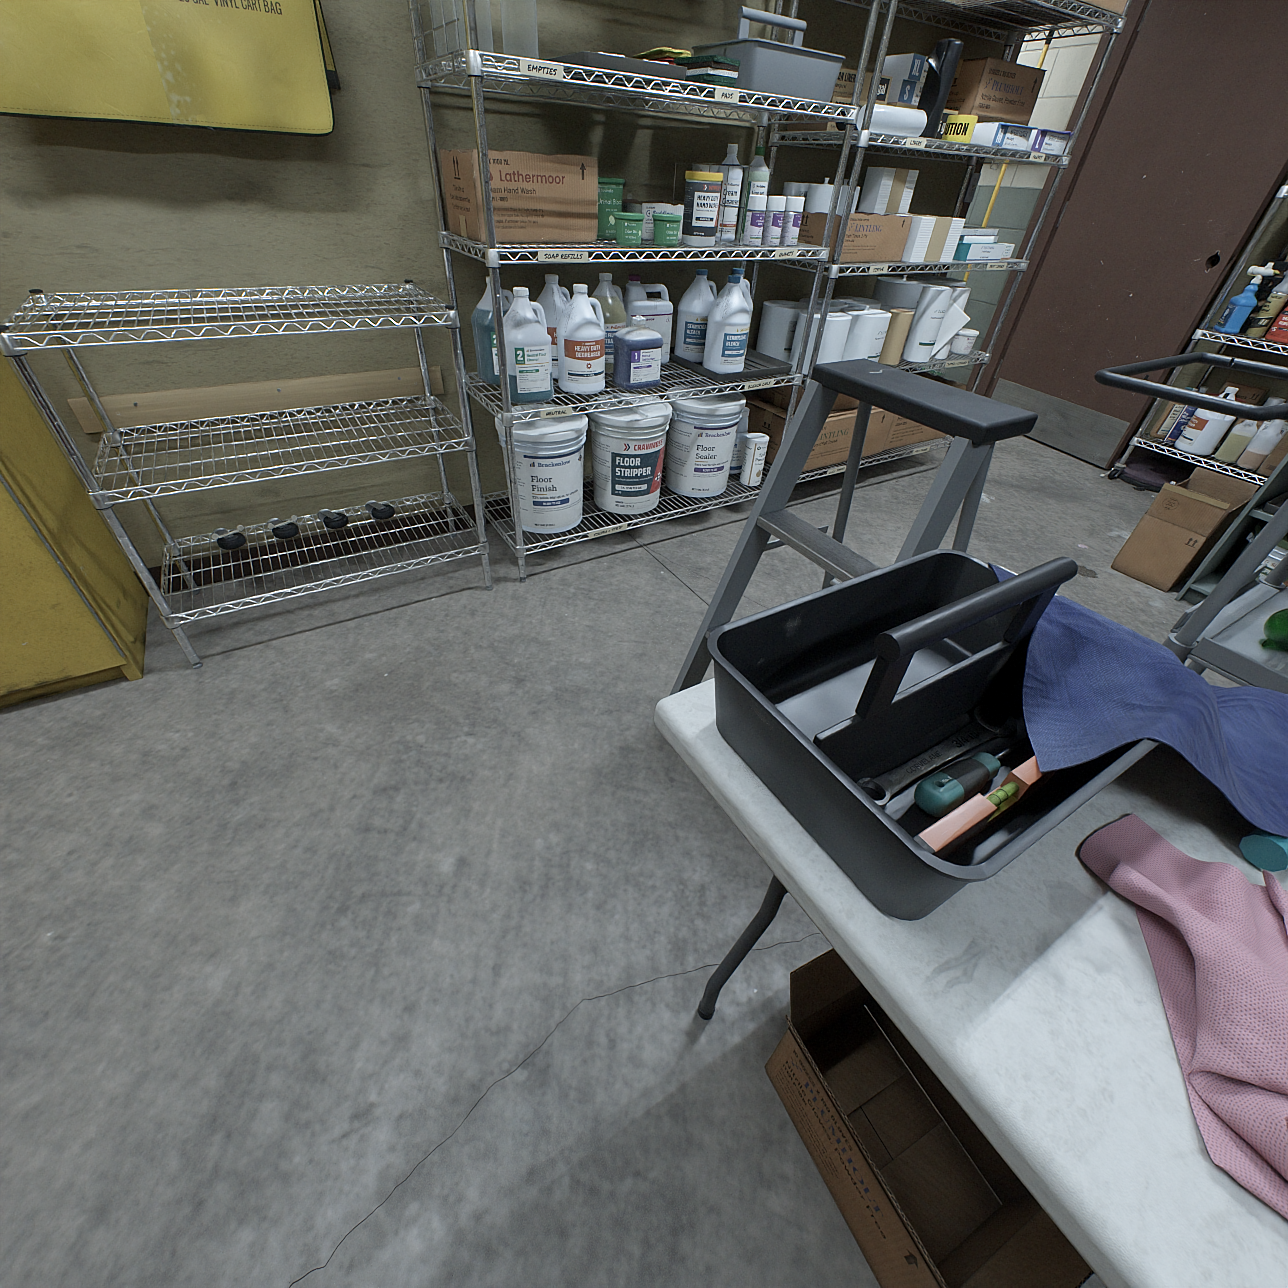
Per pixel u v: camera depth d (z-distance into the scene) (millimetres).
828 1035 1022
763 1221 843
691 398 2013
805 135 2035
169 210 1459
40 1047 960
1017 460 3304
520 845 1287
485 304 1791
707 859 1284
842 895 469
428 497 2225
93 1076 934
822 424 1194
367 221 1670
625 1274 796
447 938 1126
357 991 1047
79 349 1514
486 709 1601
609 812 1365
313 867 1224
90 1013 1001
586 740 1532
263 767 1414
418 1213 832
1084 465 3295
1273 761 546
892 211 2358
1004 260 2490
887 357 2493
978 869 373
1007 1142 365
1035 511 2783
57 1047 961
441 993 1052
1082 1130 358
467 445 1704
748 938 908
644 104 1833
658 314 2104
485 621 1906
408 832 1298
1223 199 2586
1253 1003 377
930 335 2507
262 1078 943
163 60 1254
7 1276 767
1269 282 2638
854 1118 937
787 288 2534
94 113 1247
